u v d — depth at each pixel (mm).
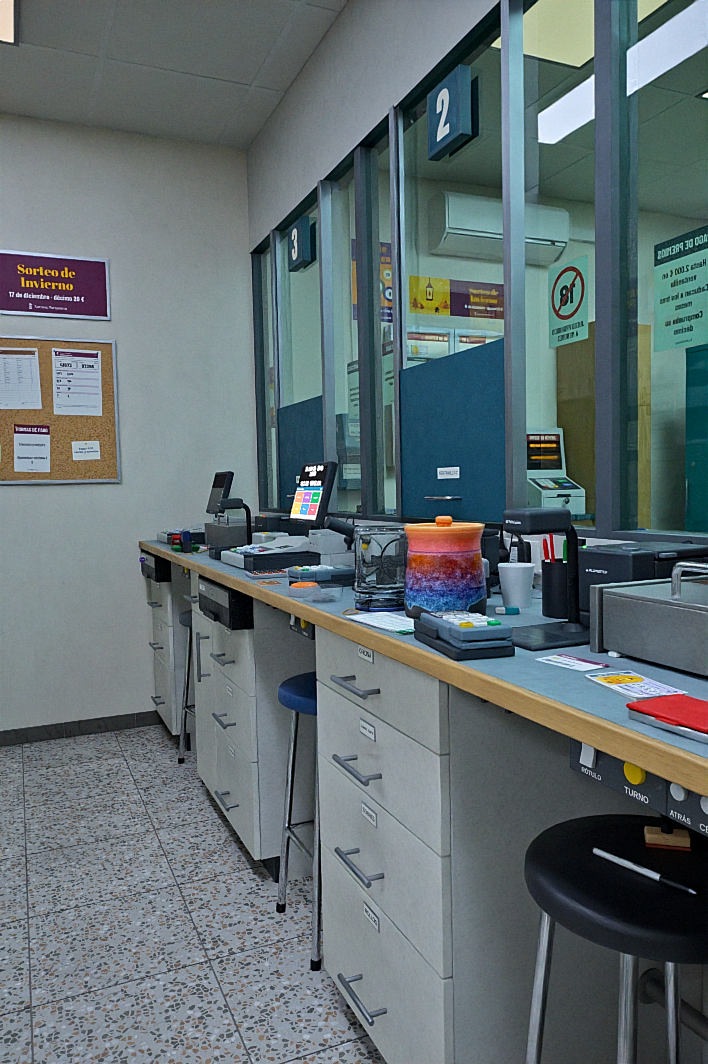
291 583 1901
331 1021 1677
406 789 1317
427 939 1271
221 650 2492
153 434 3745
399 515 2474
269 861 2312
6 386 3468
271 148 3501
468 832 1233
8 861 2436
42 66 3060
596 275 1634
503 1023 1278
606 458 1631
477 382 2040
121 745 3516
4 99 3310
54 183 3520
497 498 1979
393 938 1392
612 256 1592
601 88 1596
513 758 1261
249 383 3920
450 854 1228
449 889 1226
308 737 2282
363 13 2576
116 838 2580
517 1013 1288
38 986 1818
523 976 1289
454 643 1096
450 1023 1238
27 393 3503
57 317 3547
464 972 1243
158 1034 1649
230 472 3588
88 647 3672
